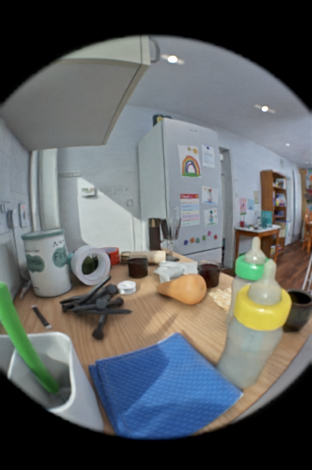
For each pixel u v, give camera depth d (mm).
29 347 79
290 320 194
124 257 607
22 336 76
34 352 82
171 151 1219
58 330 252
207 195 1424
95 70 204
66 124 410
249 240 2863
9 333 69
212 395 122
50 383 84
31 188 575
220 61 787
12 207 403
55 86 218
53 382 88
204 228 1463
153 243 639
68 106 315
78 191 1595
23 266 458
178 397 130
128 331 267
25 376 90
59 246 387
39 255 346
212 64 851
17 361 91
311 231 2799
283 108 1229
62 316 298
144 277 500
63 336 126
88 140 582
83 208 1647
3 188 331
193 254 1459
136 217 1902
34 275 353
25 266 478
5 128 275
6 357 102
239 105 1476
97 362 182
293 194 3686
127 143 1711
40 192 1301
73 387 74
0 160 291
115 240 1844
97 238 1757
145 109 1708
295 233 3866
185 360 183
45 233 366
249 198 2701
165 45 672
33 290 397
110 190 1725
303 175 3732
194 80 1134
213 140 1372
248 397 111
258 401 98
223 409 100
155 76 1098
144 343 237
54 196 1377
